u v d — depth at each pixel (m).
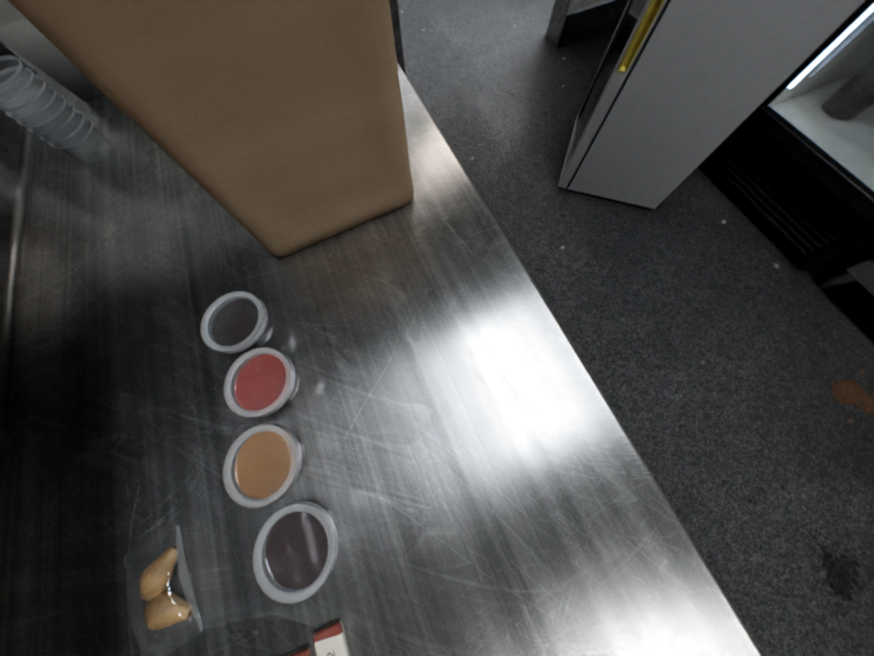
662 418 1.049
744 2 0.719
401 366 0.296
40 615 0.241
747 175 1.239
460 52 1.796
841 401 1.037
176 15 0.154
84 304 0.339
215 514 0.259
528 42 1.796
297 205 0.292
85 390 0.304
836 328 1.124
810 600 0.862
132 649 0.230
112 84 0.164
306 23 0.180
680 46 0.828
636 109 1.003
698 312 1.173
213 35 0.166
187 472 0.272
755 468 0.983
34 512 0.267
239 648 0.227
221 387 0.298
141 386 0.302
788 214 1.166
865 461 0.972
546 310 0.308
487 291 0.318
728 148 1.263
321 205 0.305
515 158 1.490
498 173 1.463
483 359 0.294
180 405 0.294
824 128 1.077
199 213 0.375
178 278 0.344
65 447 0.286
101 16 0.143
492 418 0.275
